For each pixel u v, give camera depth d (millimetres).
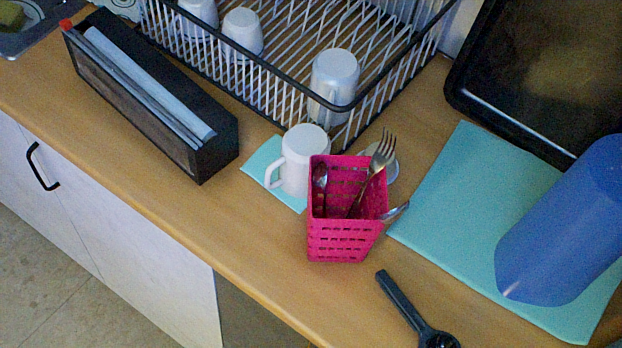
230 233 898
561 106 907
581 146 927
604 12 794
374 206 830
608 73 838
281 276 874
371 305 862
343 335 843
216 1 1074
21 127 1066
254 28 946
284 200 920
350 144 942
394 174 942
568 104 899
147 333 1793
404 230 905
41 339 1774
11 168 1373
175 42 1035
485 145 970
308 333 847
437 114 996
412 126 985
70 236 1528
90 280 1851
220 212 911
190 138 851
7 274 1849
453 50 1027
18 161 1277
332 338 841
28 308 1810
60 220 1458
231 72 1014
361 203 889
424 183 938
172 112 881
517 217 923
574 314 862
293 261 884
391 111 995
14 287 1834
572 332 849
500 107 967
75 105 977
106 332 1790
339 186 852
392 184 941
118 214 1084
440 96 1011
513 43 891
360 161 802
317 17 1068
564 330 852
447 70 1033
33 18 1241
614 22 794
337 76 866
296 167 854
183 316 1377
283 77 848
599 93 862
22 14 1223
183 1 958
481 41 913
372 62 1033
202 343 1468
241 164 945
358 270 882
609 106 865
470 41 911
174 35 991
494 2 854
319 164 800
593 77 853
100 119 968
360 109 968
